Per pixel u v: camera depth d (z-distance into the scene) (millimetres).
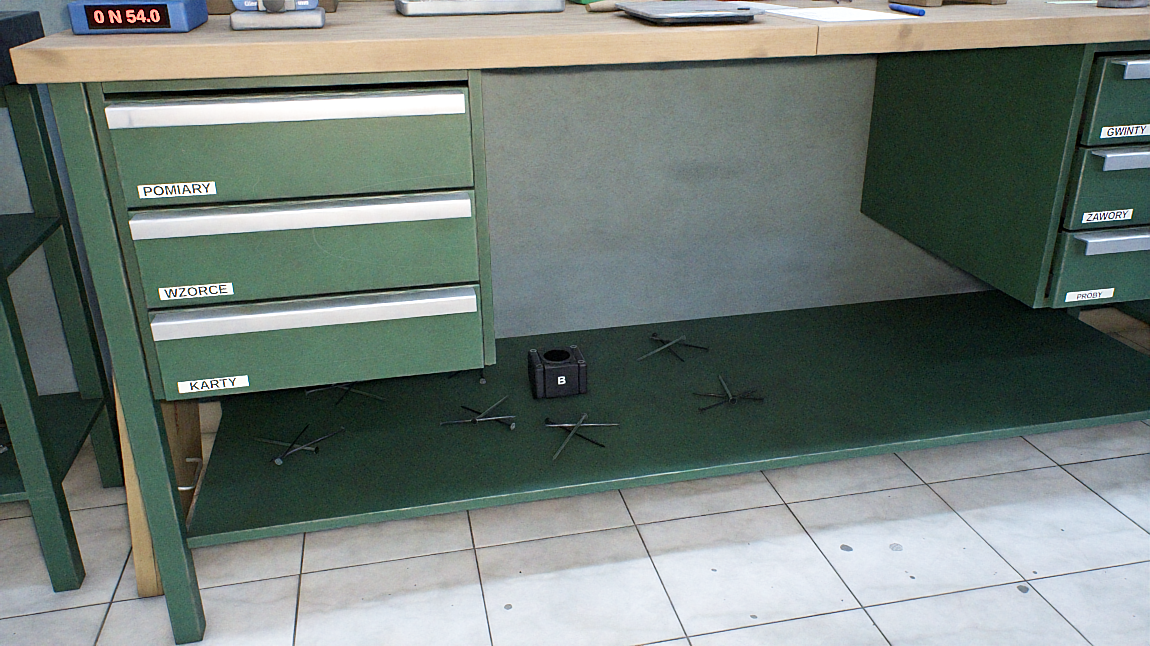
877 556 1620
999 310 2184
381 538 1678
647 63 1949
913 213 1895
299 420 1719
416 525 1713
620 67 1939
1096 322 2481
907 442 1632
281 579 1575
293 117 1133
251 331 1223
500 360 1951
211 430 2037
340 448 1624
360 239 1243
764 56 1254
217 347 1256
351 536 1684
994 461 1905
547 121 1948
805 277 2233
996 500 1776
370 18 1408
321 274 1250
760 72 2012
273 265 1231
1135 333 2495
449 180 1240
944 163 1776
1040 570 1584
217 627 1469
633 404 1765
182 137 1146
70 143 1132
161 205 1171
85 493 1823
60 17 1680
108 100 1114
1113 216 1505
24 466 1457
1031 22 1324
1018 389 1812
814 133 2095
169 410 1590
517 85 1905
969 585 1548
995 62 1606
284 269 1236
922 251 2279
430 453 1606
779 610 1493
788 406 1754
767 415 1722
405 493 1492
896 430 1668
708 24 1284
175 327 1199
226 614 1496
